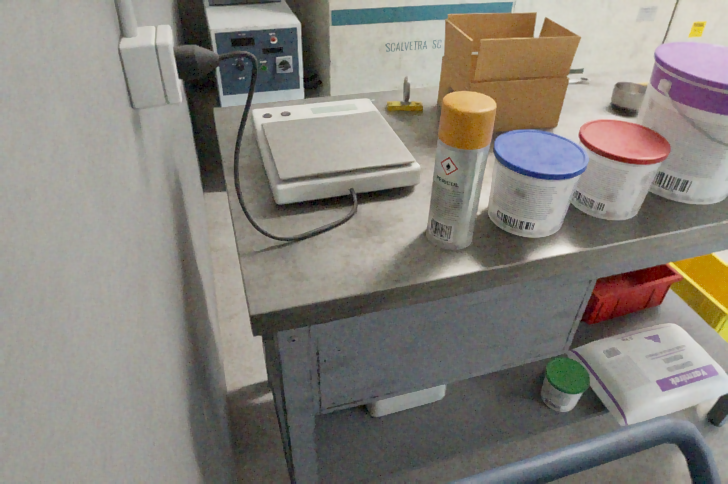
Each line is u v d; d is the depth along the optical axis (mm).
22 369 193
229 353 1641
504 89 949
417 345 842
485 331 874
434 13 2116
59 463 212
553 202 701
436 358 879
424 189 834
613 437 441
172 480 448
